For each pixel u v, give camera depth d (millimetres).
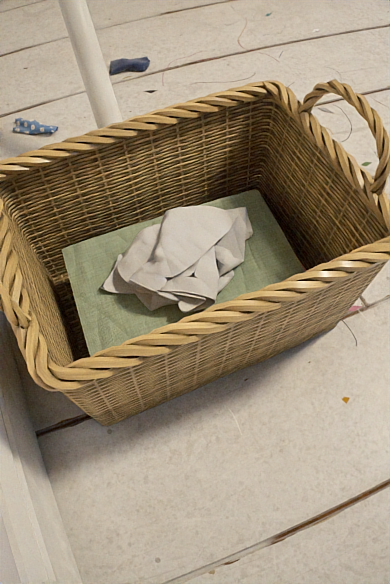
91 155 516
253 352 531
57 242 591
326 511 498
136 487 512
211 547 481
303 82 854
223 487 512
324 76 865
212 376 553
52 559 399
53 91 848
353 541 480
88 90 638
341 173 490
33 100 837
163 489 511
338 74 869
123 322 518
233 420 549
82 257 561
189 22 962
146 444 536
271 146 602
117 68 861
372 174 737
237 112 556
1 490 387
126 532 489
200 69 874
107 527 491
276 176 615
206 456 529
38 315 453
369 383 569
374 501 500
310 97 498
